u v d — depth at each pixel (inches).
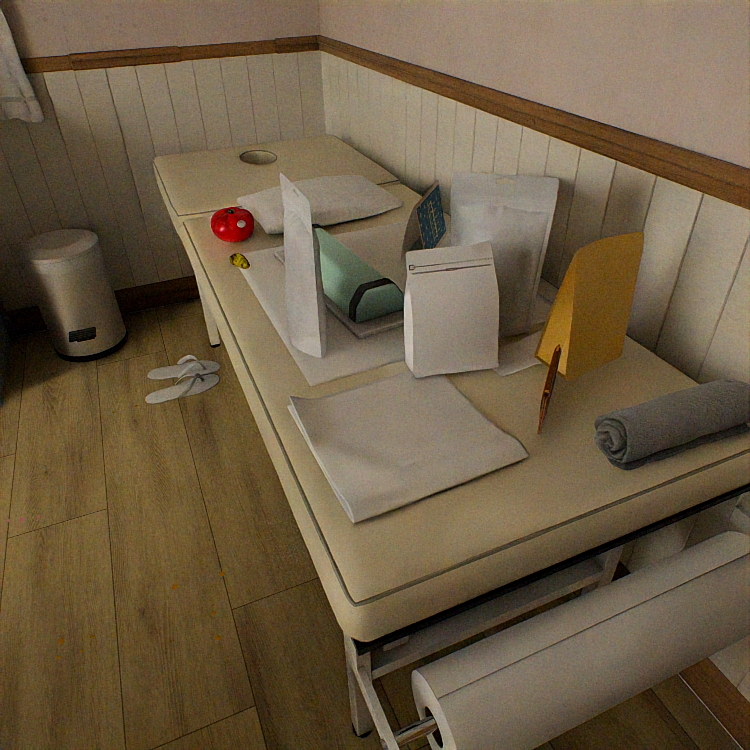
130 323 95.33
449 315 34.44
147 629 52.10
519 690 25.65
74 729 45.51
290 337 40.31
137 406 77.81
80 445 71.87
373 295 40.21
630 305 35.82
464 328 34.96
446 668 26.55
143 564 57.66
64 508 63.73
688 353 39.09
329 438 31.68
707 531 41.38
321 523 27.78
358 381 36.42
